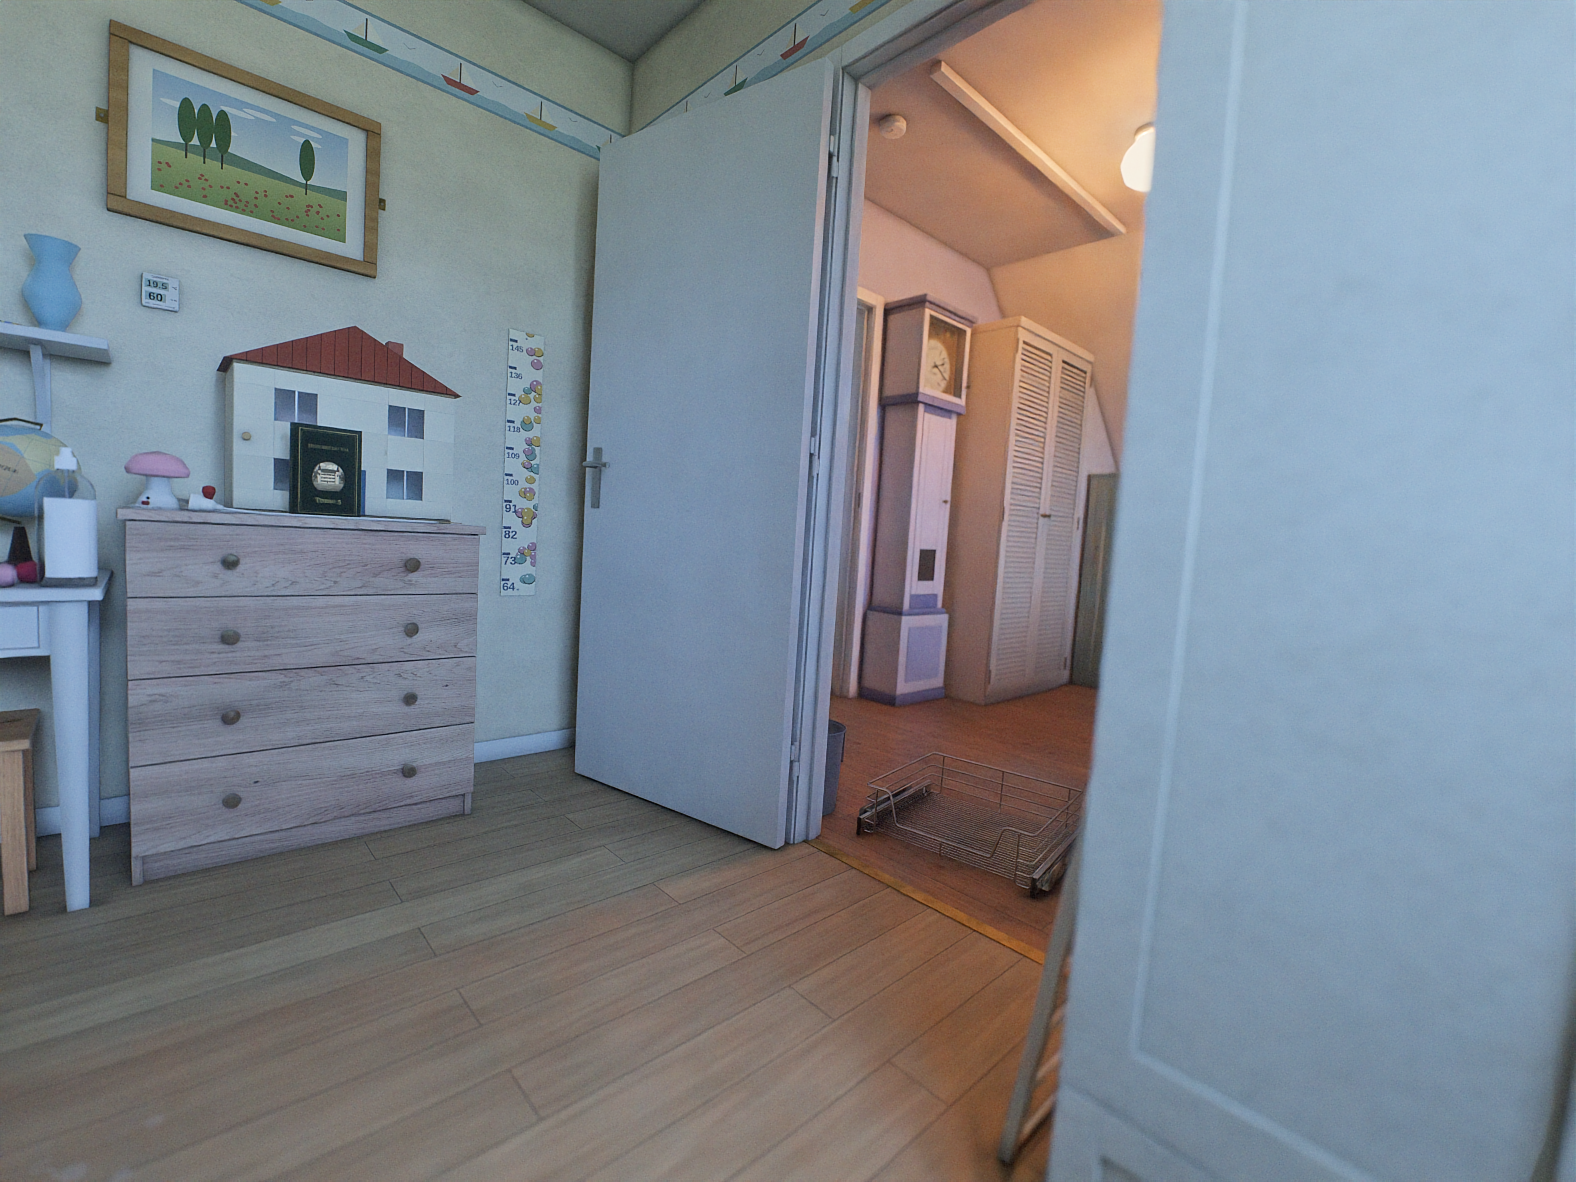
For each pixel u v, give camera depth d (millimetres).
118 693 1720
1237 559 619
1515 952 489
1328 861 571
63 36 1535
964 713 3499
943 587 3878
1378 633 547
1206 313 628
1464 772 510
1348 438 560
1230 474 622
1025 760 2777
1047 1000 892
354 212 1953
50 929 1293
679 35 2274
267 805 1602
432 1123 943
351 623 1686
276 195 1827
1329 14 563
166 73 1653
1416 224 526
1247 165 609
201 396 1775
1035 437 3775
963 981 1336
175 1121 911
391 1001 1177
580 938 1398
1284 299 591
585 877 1642
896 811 2143
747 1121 983
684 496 1988
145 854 1457
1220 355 627
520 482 2369
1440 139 515
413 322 2098
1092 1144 708
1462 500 510
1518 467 488
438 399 1909
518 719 2451
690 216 1946
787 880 1691
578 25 2311
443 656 1842
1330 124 564
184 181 1698
